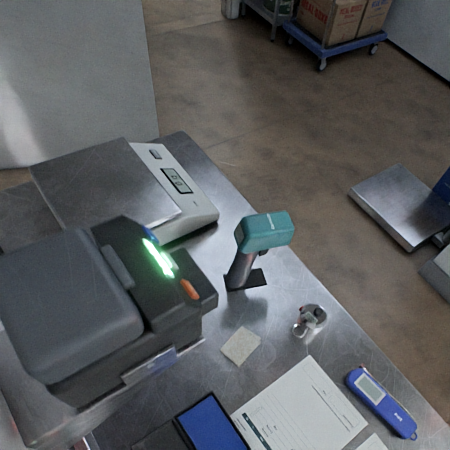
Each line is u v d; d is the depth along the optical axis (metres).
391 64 2.933
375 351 0.639
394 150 2.384
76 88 1.634
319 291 0.686
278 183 2.095
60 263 0.295
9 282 0.281
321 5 2.489
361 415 0.579
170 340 0.352
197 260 0.686
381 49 3.035
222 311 0.640
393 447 0.561
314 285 0.692
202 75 2.528
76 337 0.267
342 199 2.096
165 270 0.329
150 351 0.343
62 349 0.262
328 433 0.558
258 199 2.013
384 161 2.315
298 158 2.225
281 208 2.001
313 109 2.495
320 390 0.590
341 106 2.555
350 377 0.590
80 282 0.289
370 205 1.988
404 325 1.727
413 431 0.560
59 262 0.295
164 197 0.648
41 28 1.407
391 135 2.461
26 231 0.670
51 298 0.279
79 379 0.301
